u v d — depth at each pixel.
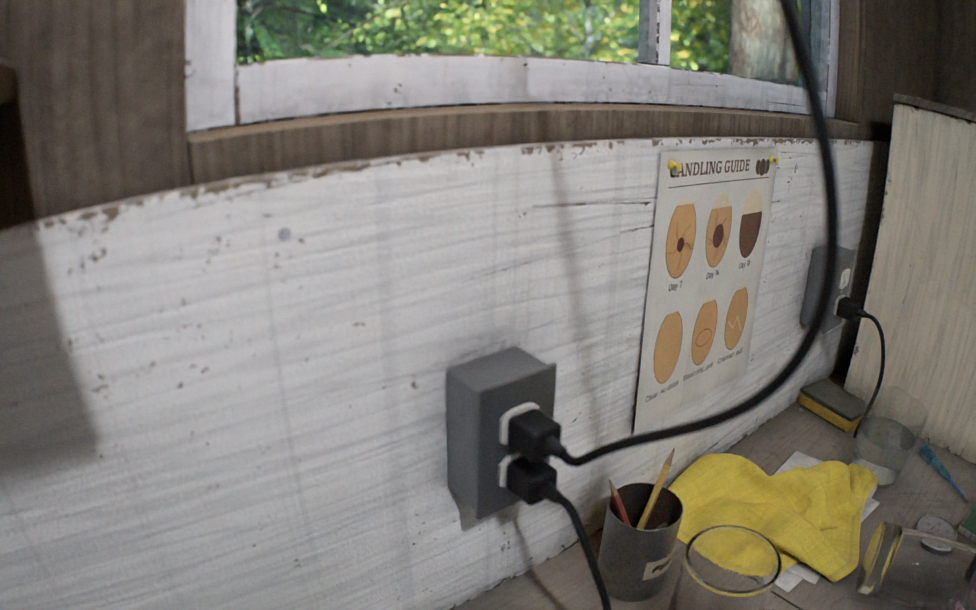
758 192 0.633
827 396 0.873
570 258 0.491
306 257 0.357
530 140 0.444
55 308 0.269
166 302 0.311
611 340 0.557
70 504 0.300
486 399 0.421
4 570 0.274
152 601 0.353
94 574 0.320
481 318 0.455
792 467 0.756
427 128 0.391
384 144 0.377
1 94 0.180
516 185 0.435
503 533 0.557
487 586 0.572
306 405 0.389
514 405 0.440
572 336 0.522
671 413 0.667
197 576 0.372
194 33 0.316
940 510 0.637
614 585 0.560
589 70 0.514
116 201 0.285
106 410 0.304
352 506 0.438
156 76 0.276
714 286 0.635
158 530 0.344
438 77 0.431
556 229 0.472
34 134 0.242
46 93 0.239
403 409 0.439
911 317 0.784
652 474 0.689
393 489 0.457
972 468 0.709
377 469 0.442
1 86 0.180
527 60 0.472
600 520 0.654
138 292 0.299
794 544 0.582
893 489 0.692
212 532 0.371
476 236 0.429
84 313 0.281
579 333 0.527
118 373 0.303
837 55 0.797
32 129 0.240
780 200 0.677
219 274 0.327
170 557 0.355
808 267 0.785
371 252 0.383
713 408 0.729
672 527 0.528
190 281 0.317
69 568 0.306
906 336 0.797
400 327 0.415
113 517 0.321
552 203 0.461
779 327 0.779
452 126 0.402
